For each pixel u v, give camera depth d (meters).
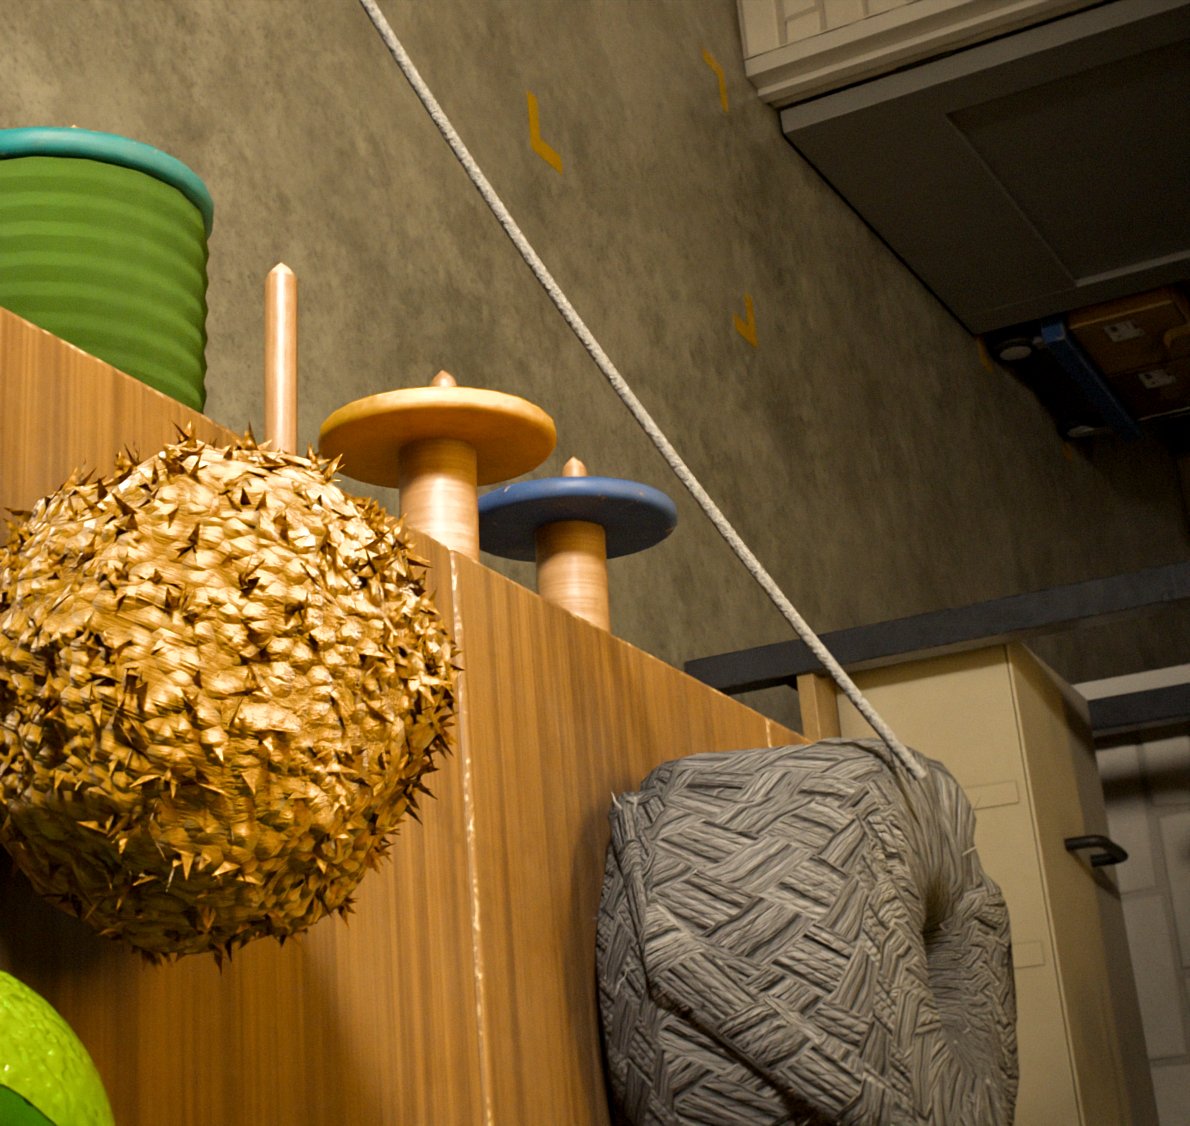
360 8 2.210
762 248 3.210
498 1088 0.422
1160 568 2.205
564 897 0.467
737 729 0.581
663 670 0.546
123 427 0.365
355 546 0.292
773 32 3.350
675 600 2.568
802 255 3.384
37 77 1.676
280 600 0.281
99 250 0.514
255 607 0.280
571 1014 0.456
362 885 0.396
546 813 0.469
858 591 3.212
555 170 2.567
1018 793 2.284
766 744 0.597
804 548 3.039
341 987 0.382
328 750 0.283
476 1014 0.422
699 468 2.748
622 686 0.521
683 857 0.457
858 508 3.316
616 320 2.622
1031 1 3.180
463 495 0.694
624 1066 0.448
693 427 2.766
